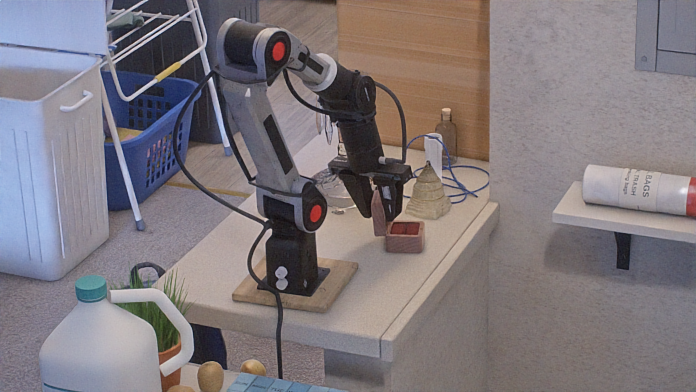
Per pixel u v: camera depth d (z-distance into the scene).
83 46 4.625
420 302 2.494
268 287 2.486
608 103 2.656
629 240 2.736
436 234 2.703
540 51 2.667
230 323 2.498
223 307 2.497
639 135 2.657
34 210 4.472
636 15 2.576
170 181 5.158
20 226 4.523
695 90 2.588
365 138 2.551
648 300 2.772
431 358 2.641
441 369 2.699
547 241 2.803
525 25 2.659
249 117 2.347
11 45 4.767
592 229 2.760
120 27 5.092
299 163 2.980
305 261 2.499
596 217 2.606
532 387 2.935
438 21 2.896
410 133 3.013
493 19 2.677
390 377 2.471
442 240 2.682
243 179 5.166
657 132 2.643
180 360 2.339
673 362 2.801
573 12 2.616
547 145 2.730
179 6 5.246
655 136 2.647
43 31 4.660
